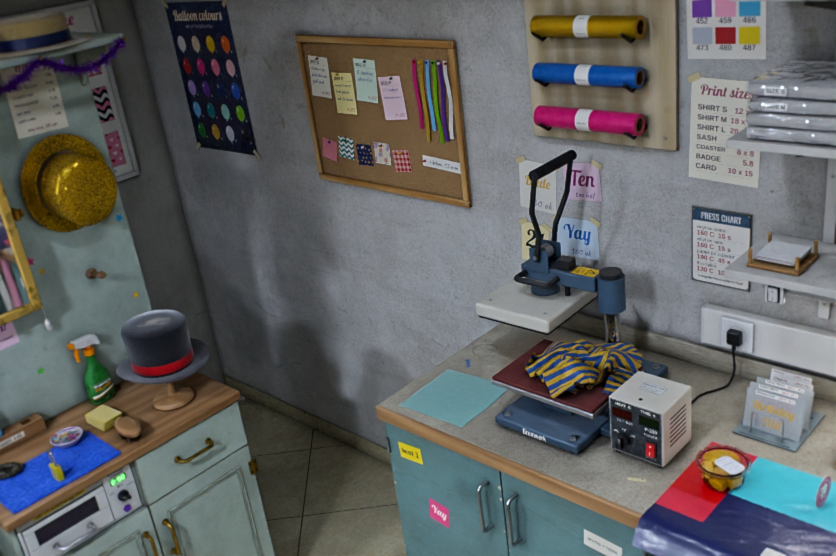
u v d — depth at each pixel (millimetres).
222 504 2775
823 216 2051
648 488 1985
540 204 2615
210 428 2685
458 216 2871
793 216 2100
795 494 1906
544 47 2377
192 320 4241
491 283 2885
